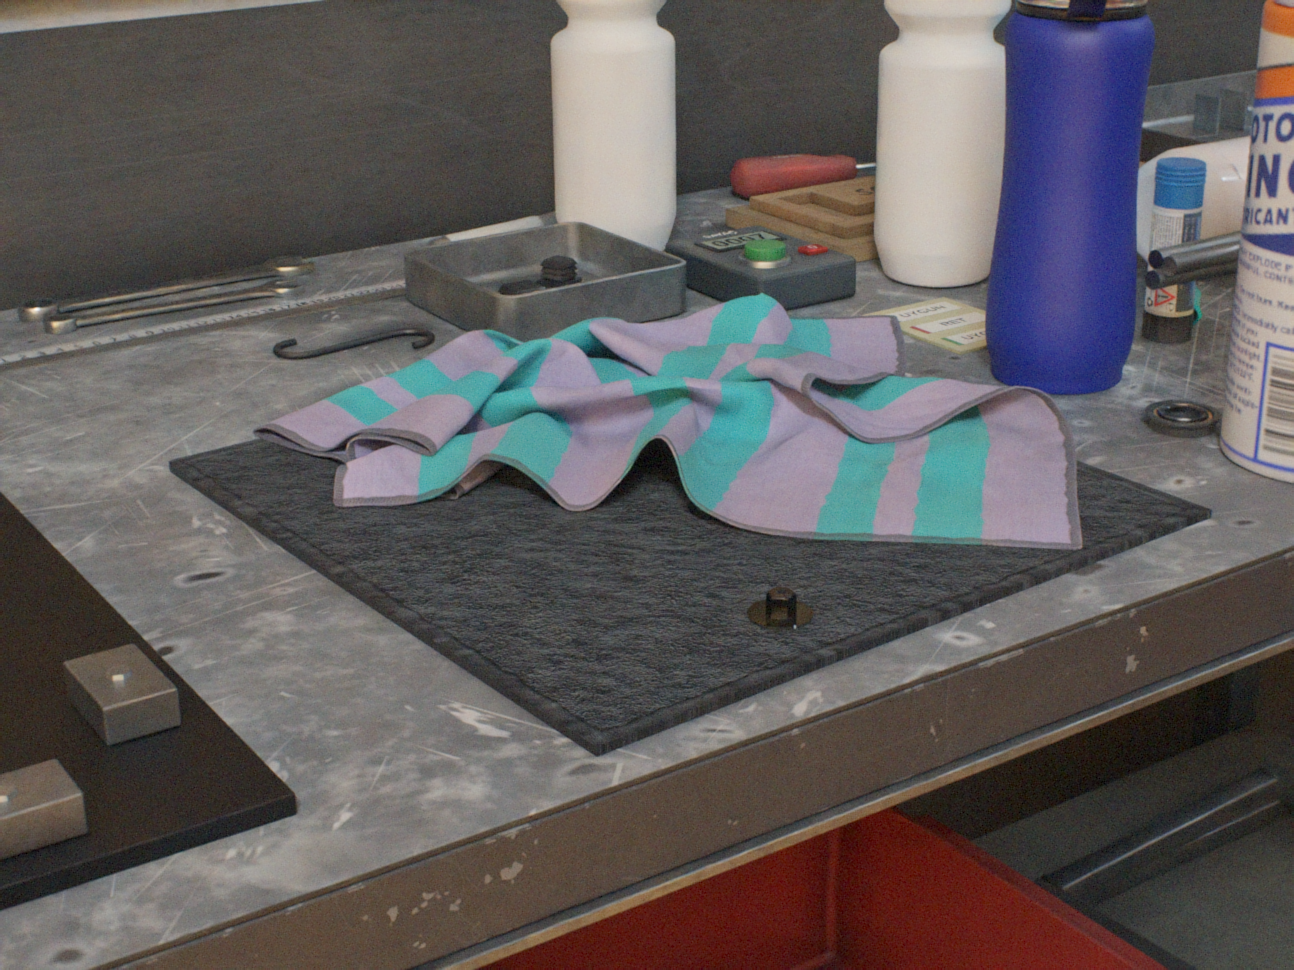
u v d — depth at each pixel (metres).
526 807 0.597
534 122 1.298
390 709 0.657
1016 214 0.928
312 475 0.848
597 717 0.642
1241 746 1.726
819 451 0.850
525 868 0.599
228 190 1.192
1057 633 0.708
